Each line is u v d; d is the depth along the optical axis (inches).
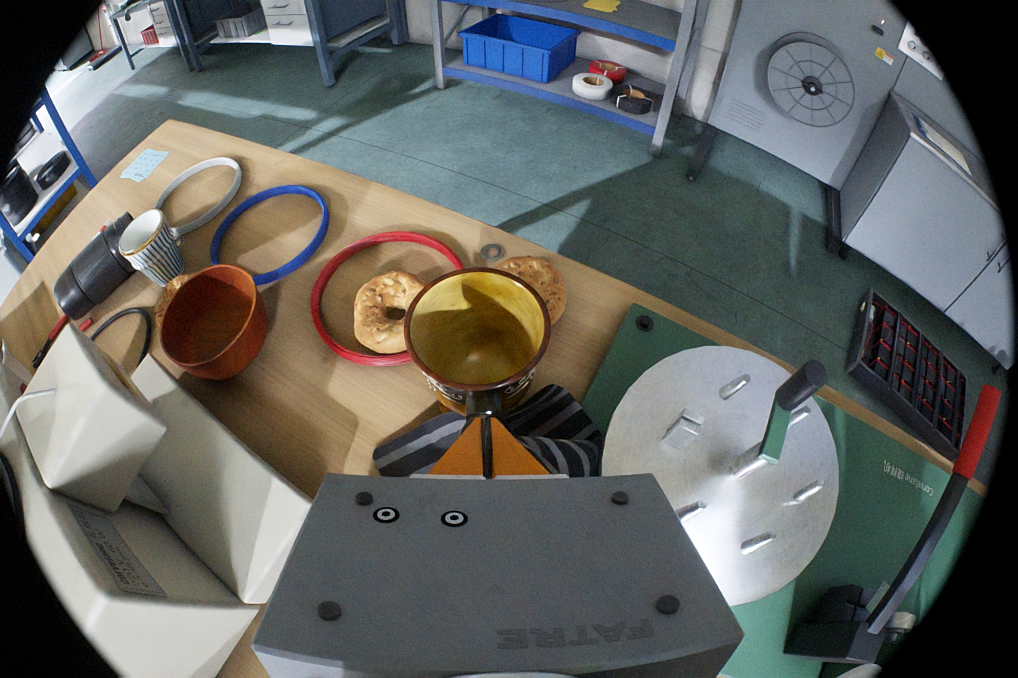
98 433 7.61
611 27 59.50
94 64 146.74
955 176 38.05
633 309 17.79
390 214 21.26
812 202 72.03
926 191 43.94
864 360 54.16
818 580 11.74
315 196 21.64
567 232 65.45
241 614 10.51
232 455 13.14
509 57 76.69
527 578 4.30
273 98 90.53
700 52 71.01
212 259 19.52
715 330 17.93
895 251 55.35
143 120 95.09
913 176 44.19
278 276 19.22
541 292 17.85
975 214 38.65
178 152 25.83
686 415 11.93
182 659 7.93
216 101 93.73
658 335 17.17
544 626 3.64
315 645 3.16
